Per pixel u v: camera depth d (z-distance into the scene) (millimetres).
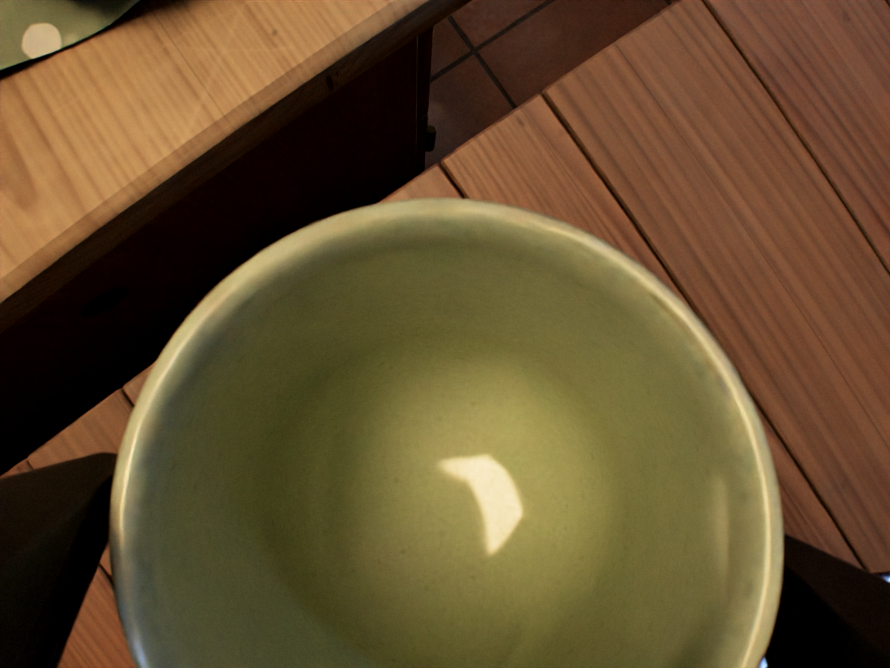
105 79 234
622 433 137
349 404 173
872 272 247
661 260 244
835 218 246
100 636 232
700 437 95
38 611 69
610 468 156
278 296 95
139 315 384
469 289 119
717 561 90
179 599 89
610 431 146
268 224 392
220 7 236
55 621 75
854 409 246
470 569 175
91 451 233
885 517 246
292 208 394
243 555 124
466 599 172
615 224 242
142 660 77
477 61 1147
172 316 436
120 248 279
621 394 124
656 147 243
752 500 83
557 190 241
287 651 120
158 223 282
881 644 71
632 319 96
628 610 124
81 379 424
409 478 182
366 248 95
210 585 102
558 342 132
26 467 232
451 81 1145
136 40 235
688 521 105
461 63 1146
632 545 138
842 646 75
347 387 167
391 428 181
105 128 234
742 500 85
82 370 407
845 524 245
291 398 139
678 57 244
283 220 405
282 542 154
